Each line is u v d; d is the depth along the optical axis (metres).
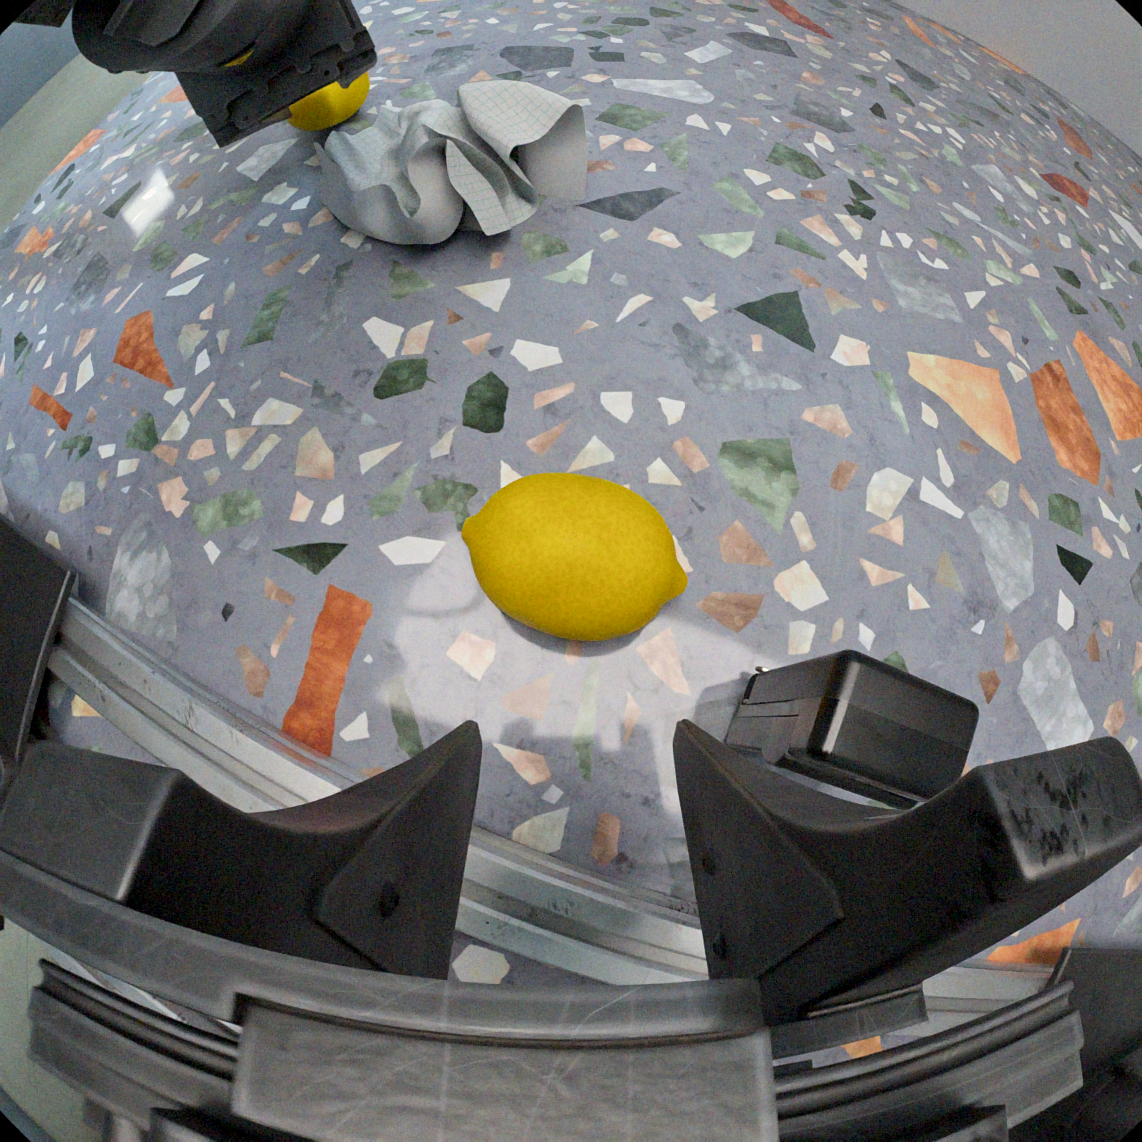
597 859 0.197
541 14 0.337
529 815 0.200
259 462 0.233
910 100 0.319
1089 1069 0.123
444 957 0.103
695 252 0.261
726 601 0.219
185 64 0.095
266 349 0.248
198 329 0.253
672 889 0.194
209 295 0.259
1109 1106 0.091
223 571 0.221
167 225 0.278
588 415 0.237
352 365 0.244
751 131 0.290
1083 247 0.285
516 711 0.209
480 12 0.341
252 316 0.253
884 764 0.124
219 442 0.236
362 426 0.237
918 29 0.377
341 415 0.238
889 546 0.225
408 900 0.083
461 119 0.227
